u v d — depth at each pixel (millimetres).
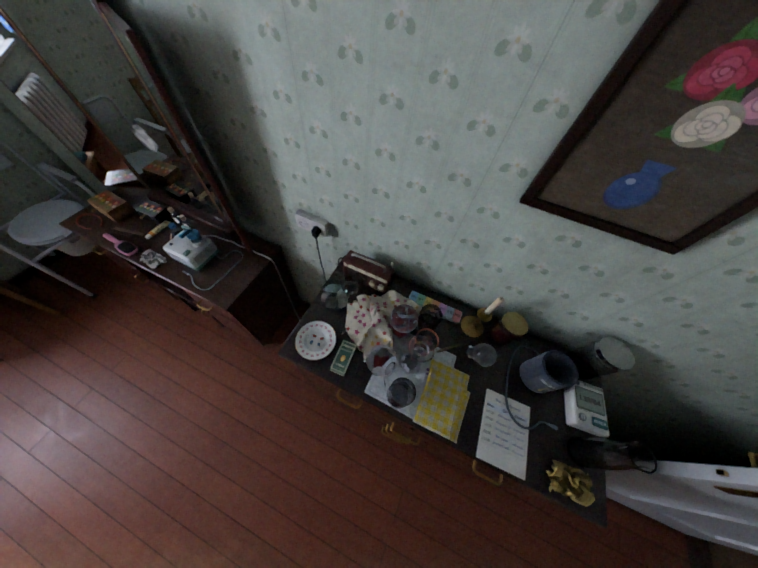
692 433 1065
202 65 725
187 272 1229
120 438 1448
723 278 565
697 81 371
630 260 623
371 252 1066
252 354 1746
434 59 490
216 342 1772
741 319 616
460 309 1033
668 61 369
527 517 1387
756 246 496
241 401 1589
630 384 994
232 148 943
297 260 1434
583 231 619
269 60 630
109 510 1288
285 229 1228
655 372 883
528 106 483
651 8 347
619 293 706
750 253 509
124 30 562
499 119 519
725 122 389
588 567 1298
